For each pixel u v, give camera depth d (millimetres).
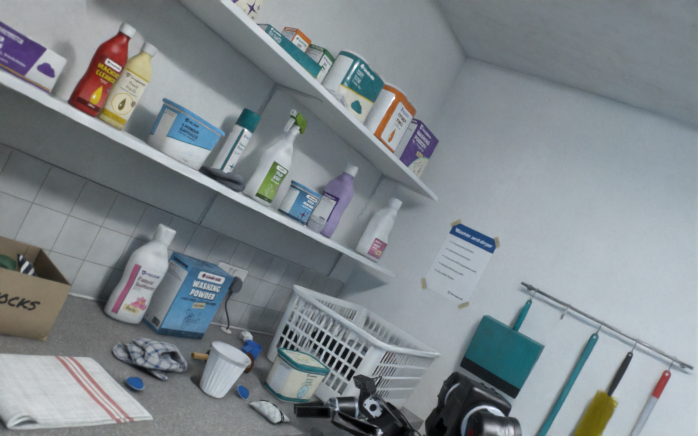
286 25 1567
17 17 1010
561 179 2082
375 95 1785
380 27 1896
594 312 1884
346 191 1910
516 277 2057
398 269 2304
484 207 2202
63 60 970
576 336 1890
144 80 1160
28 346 973
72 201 1258
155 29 1258
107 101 1123
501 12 1917
